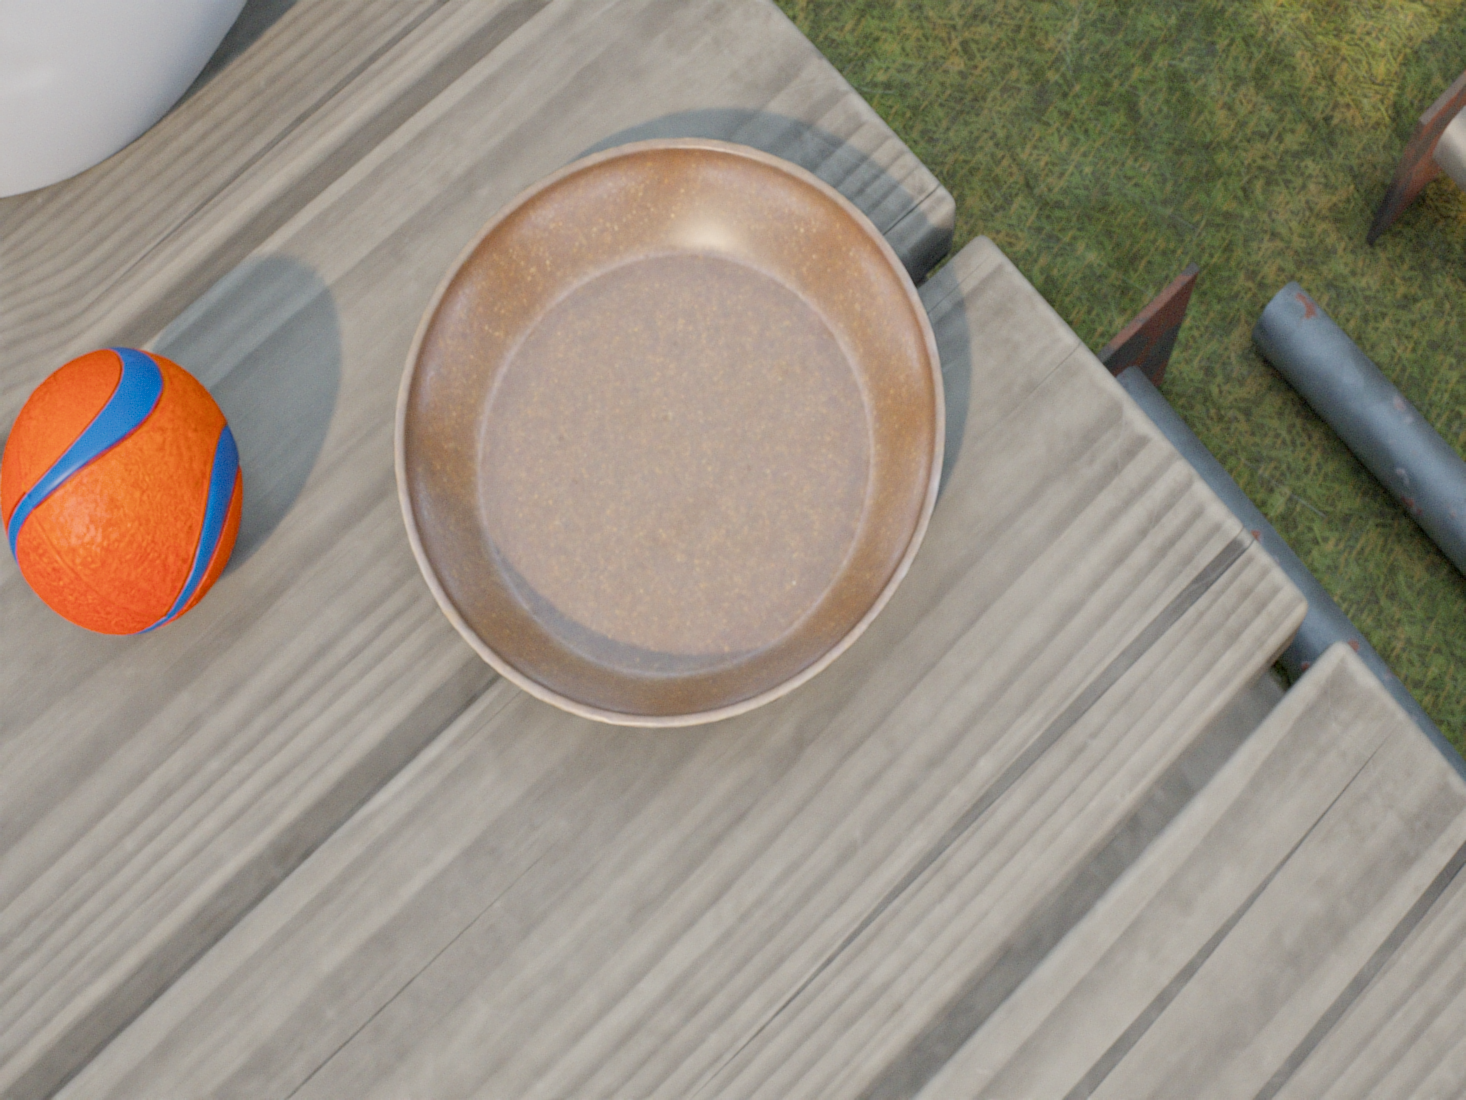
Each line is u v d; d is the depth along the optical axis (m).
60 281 0.519
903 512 0.460
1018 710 0.458
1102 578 0.470
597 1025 0.436
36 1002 0.443
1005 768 0.453
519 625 0.462
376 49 0.541
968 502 0.479
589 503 0.478
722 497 0.476
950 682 0.462
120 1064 0.437
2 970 0.447
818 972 0.438
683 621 0.465
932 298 0.501
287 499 0.490
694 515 0.475
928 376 0.465
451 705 0.484
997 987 0.583
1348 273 1.112
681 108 0.528
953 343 0.496
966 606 0.469
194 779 0.463
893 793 0.452
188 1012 0.441
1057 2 1.196
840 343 0.490
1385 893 0.435
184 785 0.462
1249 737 0.453
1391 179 1.064
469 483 0.479
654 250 0.503
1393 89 1.160
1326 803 0.444
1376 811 0.443
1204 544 0.471
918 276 0.525
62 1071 0.454
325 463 0.493
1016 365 0.493
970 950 0.437
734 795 0.454
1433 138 1.047
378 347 0.505
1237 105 1.160
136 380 0.435
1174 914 0.437
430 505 0.466
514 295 0.494
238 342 0.508
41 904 0.452
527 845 0.453
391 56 0.540
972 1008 0.581
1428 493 1.014
